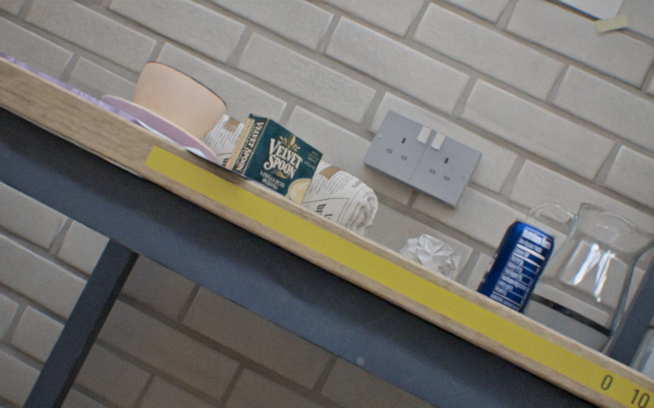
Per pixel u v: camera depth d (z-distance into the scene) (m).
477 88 1.550
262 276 0.780
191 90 1.153
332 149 1.565
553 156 1.524
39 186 0.810
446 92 1.555
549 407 0.744
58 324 1.583
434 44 1.566
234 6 1.610
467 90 1.554
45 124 0.776
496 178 1.531
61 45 1.640
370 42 1.577
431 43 1.567
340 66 1.582
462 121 1.549
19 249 1.603
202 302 1.559
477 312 0.721
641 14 1.535
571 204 1.513
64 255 1.593
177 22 1.618
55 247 1.600
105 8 1.638
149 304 1.569
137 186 0.801
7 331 1.593
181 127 1.161
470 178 1.526
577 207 1.512
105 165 0.806
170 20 1.620
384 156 1.510
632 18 1.536
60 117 0.775
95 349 1.570
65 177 0.808
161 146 0.763
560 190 1.518
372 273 0.733
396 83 1.565
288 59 1.591
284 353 1.535
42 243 1.601
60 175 0.809
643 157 1.508
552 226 1.515
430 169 1.500
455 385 0.754
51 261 1.598
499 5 1.561
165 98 1.151
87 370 1.568
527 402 0.746
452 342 0.758
